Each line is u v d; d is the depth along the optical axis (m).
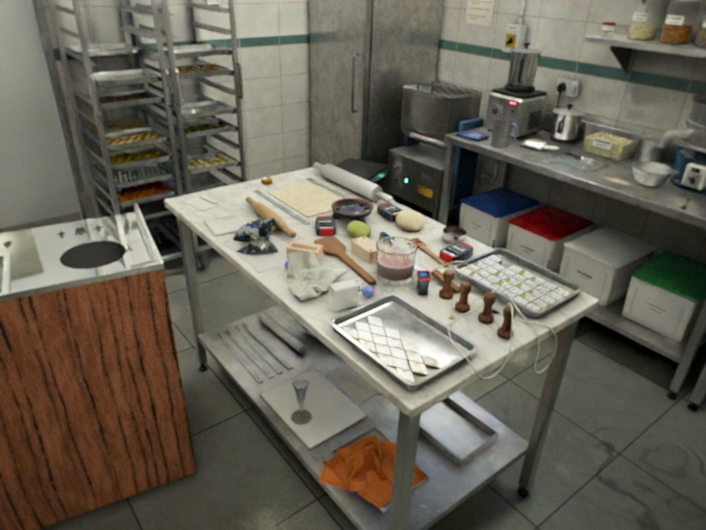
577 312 1.538
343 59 3.552
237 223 1.979
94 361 1.652
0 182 3.066
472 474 1.821
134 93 2.915
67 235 1.890
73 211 3.372
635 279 2.562
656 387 2.554
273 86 3.787
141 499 1.955
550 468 2.125
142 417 1.826
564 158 2.776
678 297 2.429
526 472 1.952
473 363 1.328
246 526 1.873
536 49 3.180
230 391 2.454
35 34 2.889
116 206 2.914
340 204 2.083
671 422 2.359
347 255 1.771
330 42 3.610
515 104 2.972
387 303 1.536
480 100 3.385
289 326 2.528
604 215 3.133
